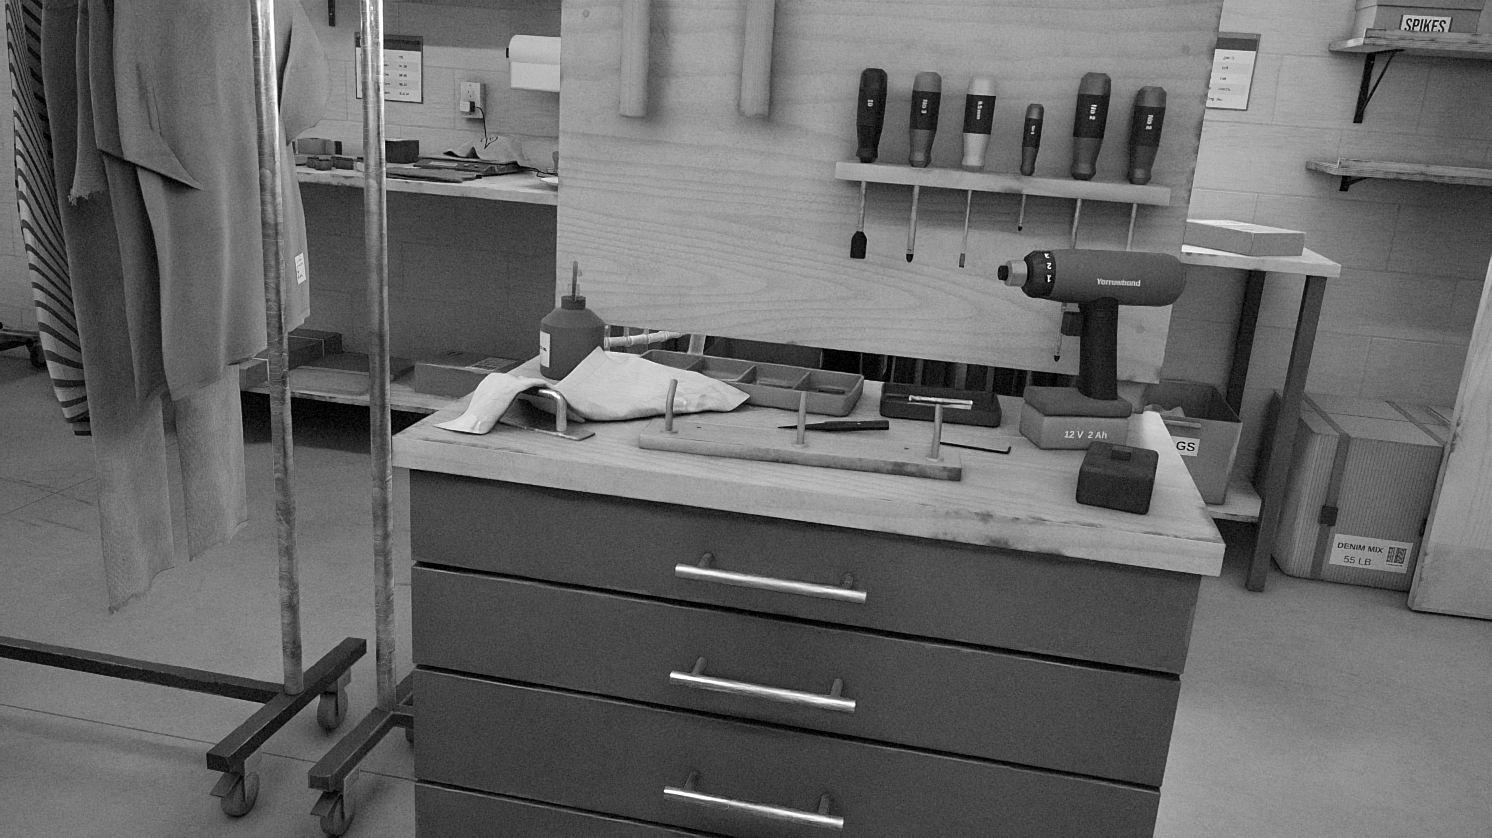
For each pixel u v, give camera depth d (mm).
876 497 1015
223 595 2766
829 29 1300
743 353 3871
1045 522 988
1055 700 1038
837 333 1387
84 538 3028
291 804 2015
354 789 2068
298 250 2084
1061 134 1280
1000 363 1358
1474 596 3093
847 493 1021
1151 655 1010
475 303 4220
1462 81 3416
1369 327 3640
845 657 1068
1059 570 1006
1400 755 2416
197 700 2315
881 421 1196
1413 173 3191
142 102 1635
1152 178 1273
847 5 1290
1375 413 3463
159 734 2192
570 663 1128
